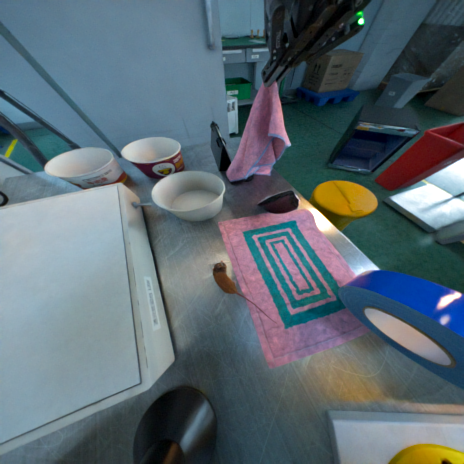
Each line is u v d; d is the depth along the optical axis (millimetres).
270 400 189
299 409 185
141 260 245
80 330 176
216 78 1082
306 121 2271
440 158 1062
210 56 973
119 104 1037
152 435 155
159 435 153
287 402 188
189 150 501
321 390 194
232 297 255
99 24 748
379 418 174
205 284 266
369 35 2400
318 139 1982
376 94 2902
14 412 141
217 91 1154
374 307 179
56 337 172
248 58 1770
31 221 262
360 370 205
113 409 185
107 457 166
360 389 195
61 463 164
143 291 212
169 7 769
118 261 222
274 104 234
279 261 285
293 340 219
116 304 191
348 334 223
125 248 236
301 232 320
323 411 184
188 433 157
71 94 924
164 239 316
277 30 146
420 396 191
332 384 197
